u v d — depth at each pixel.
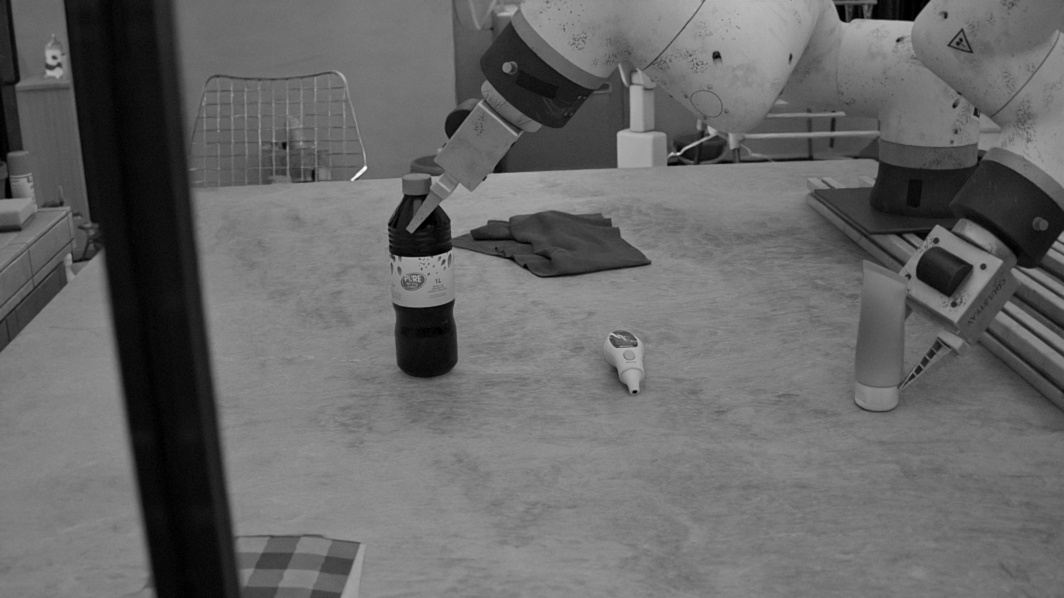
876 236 1.579
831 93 1.652
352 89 4.952
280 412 1.151
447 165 1.126
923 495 0.945
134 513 0.956
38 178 4.165
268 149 4.789
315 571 0.851
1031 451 1.011
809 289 1.470
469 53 5.583
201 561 0.303
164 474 0.298
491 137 1.107
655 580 0.841
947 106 1.562
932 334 1.302
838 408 1.119
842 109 1.661
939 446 1.030
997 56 1.058
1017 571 0.827
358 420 1.128
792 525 0.909
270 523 0.937
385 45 4.909
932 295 1.096
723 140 5.571
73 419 1.144
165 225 0.276
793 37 1.075
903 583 0.821
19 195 1.804
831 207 1.790
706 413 1.119
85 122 0.268
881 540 0.880
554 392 1.181
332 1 4.837
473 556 0.881
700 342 1.303
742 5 1.058
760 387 1.175
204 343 0.300
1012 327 1.195
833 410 1.115
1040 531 0.879
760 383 1.185
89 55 0.263
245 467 1.035
